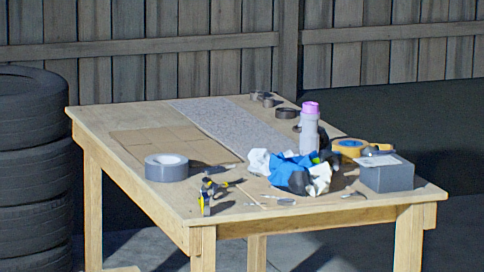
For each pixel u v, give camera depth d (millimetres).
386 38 8382
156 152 3963
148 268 5281
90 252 4578
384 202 3590
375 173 3632
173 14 7886
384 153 3811
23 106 4654
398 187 3647
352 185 3702
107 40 7747
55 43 7633
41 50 7604
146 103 4583
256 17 8085
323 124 4348
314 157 3750
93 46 7708
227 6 7998
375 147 3844
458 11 8574
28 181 4712
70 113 4446
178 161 3761
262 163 3800
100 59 7794
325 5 8231
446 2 8525
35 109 4689
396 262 3763
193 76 8029
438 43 8580
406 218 3686
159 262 5348
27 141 4695
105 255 5415
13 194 4695
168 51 7881
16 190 4696
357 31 8297
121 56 7832
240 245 5559
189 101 4615
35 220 4783
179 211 3454
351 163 3886
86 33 7726
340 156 3873
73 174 4928
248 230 3587
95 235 4553
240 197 3578
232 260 5385
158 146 4028
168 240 5603
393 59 8491
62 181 4838
